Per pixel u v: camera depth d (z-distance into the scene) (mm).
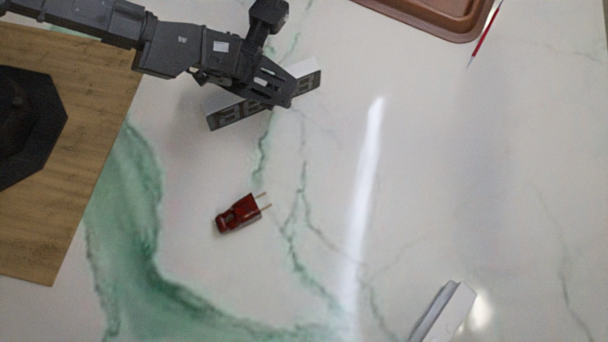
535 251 794
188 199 827
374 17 1017
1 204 808
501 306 754
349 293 759
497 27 1010
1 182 817
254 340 726
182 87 930
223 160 861
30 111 850
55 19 582
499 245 798
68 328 730
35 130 864
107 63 943
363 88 935
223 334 729
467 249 794
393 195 835
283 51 973
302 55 969
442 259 786
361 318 743
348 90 933
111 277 765
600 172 861
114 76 929
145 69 615
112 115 889
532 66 965
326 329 735
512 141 887
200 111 907
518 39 996
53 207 807
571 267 783
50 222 795
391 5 1019
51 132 862
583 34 1005
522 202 833
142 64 613
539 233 808
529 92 937
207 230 802
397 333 733
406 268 778
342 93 929
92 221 807
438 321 682
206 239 795
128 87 918
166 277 767
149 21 620
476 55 976
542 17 1024
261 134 886
